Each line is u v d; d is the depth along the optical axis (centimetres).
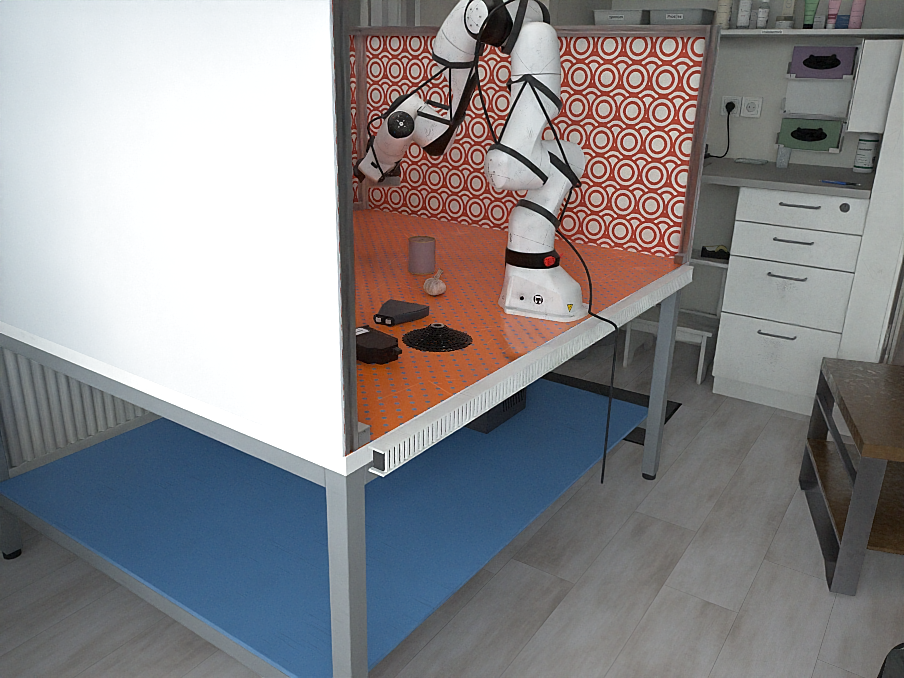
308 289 108.8
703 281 366.4
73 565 206.5
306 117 100.3
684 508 239.0
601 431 235.5
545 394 260.6
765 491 249.5
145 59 115.9
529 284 178.7
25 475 204.4
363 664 133.0
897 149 254.7
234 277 117.6
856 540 195.0
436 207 281.4
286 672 142.1
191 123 113.8
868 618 193.5
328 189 101.4
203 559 172.2
